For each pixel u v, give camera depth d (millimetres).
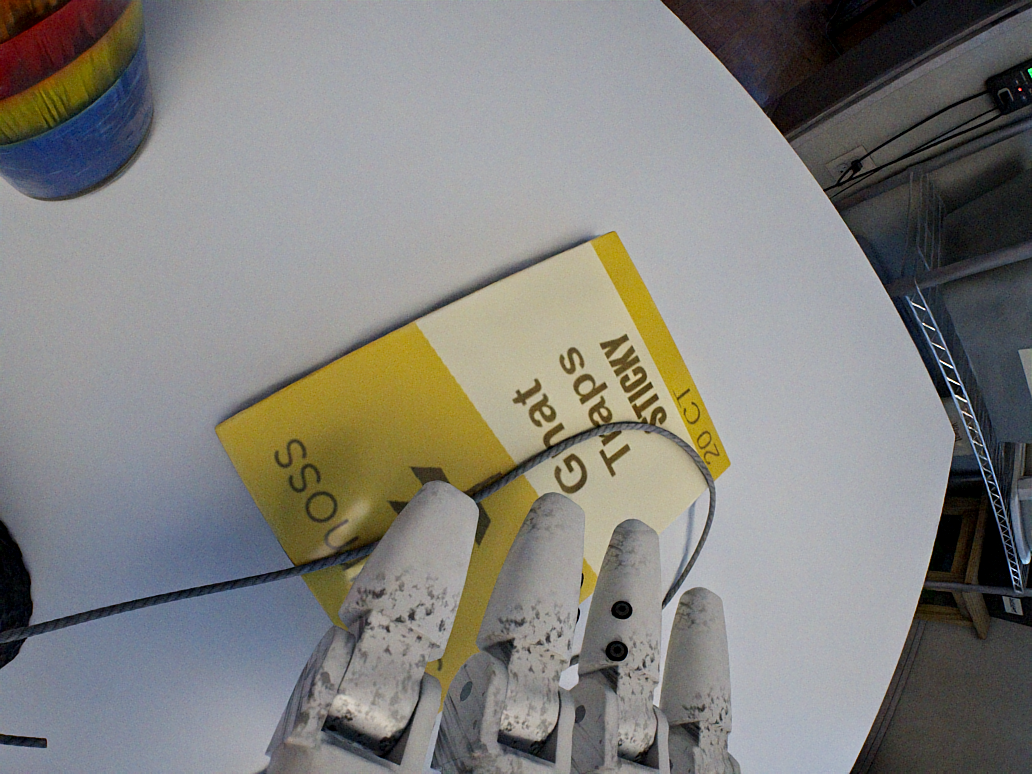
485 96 190
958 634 1337
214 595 130
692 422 188
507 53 198
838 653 247
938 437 339
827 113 907
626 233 210
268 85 153
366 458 137
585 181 205
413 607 54
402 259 167
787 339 250
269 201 151
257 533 138
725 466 193
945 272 588
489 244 182
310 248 155
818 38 2065
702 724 70
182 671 122
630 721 63
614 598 80
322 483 132
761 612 219
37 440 113
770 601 222
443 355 150
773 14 1861
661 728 65
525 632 63
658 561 89
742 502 220
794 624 230
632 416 176
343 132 164
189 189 139
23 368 112
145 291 132
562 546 76
